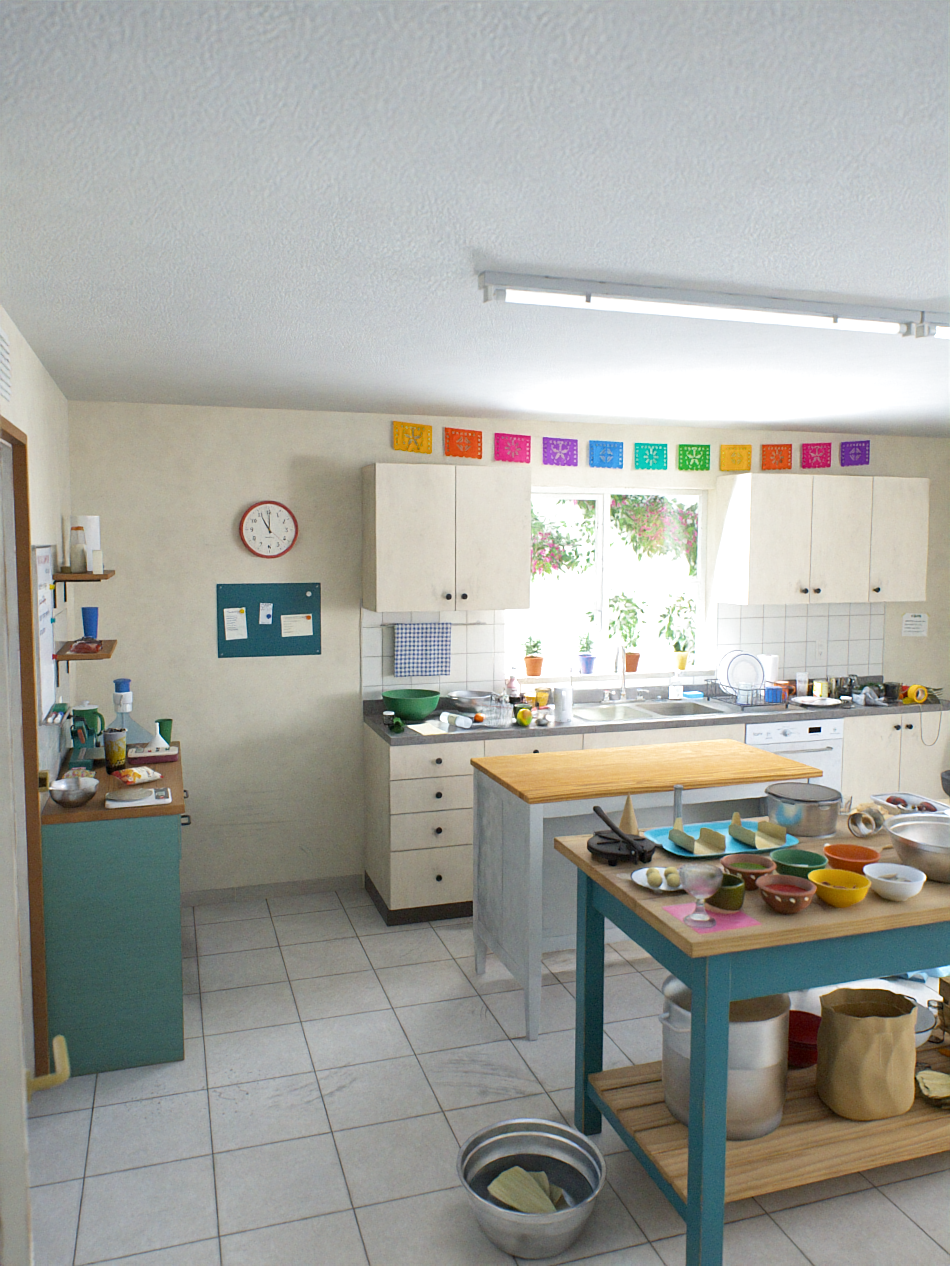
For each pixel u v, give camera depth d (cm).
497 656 507.4
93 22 117.4
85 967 318.3
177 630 457.4
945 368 350.1
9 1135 128.4
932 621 592.7
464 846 446.7
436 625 490.2
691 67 128.2
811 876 239.6
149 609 452.8
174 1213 255.5
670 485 530.5
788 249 207.9
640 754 400.0
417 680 495.1
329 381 382.0
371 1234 248.0
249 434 460.1
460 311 264.9
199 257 214.9
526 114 142.4
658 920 227.1
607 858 262.5
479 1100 307.4
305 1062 329.6
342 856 491.0
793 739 496.4
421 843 440.2
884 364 342.5
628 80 131.8
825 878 242.1
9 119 144.5
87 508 441.0
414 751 435.6
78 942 317.0
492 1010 366.4
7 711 124.3
